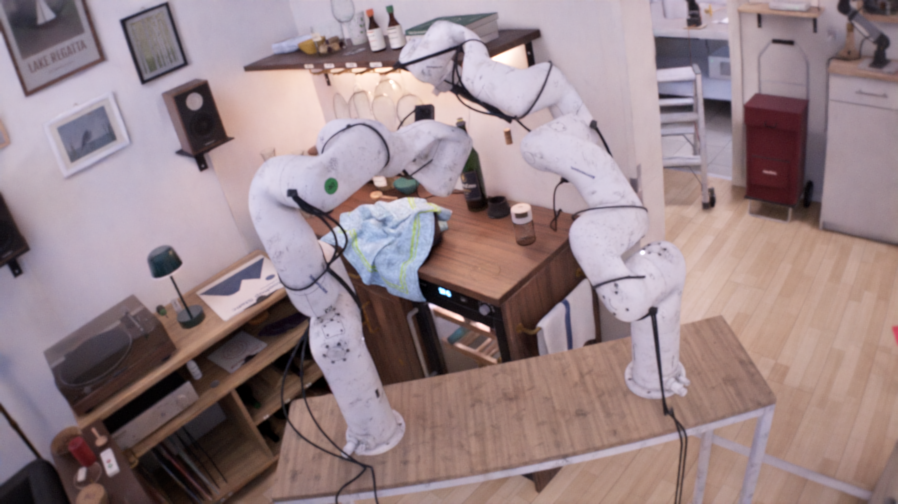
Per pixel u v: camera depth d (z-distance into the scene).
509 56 1.699
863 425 1.794
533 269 1.610
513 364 1.296
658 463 1.952
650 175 1.649
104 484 1.398
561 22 1.514
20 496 1.439
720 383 1.100
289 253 0.932
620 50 1.421
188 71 2.082
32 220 1.770
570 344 1.738
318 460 1.161
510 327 1.592
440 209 1.795
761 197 3.048
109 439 1.561
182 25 2.015
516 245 1.730
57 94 1.741
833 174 2.663
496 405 1.199
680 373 1.108
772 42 2.796
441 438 1.152
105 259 2.004
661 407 1.089
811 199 3.146
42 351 1.872
